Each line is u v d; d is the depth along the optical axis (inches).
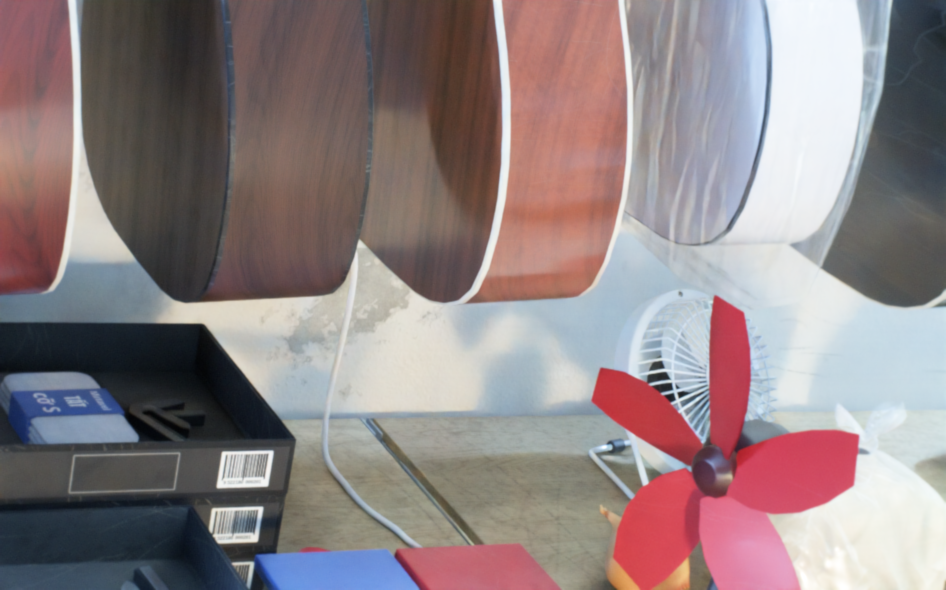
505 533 82.68
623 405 74.02
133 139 69.96
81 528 69.56
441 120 69.40
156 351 79.94
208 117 63.19
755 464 70.44
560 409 95.22
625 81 67.05
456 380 92.41
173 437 74.04
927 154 76.33
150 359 79.96
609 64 66.86
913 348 102.23
